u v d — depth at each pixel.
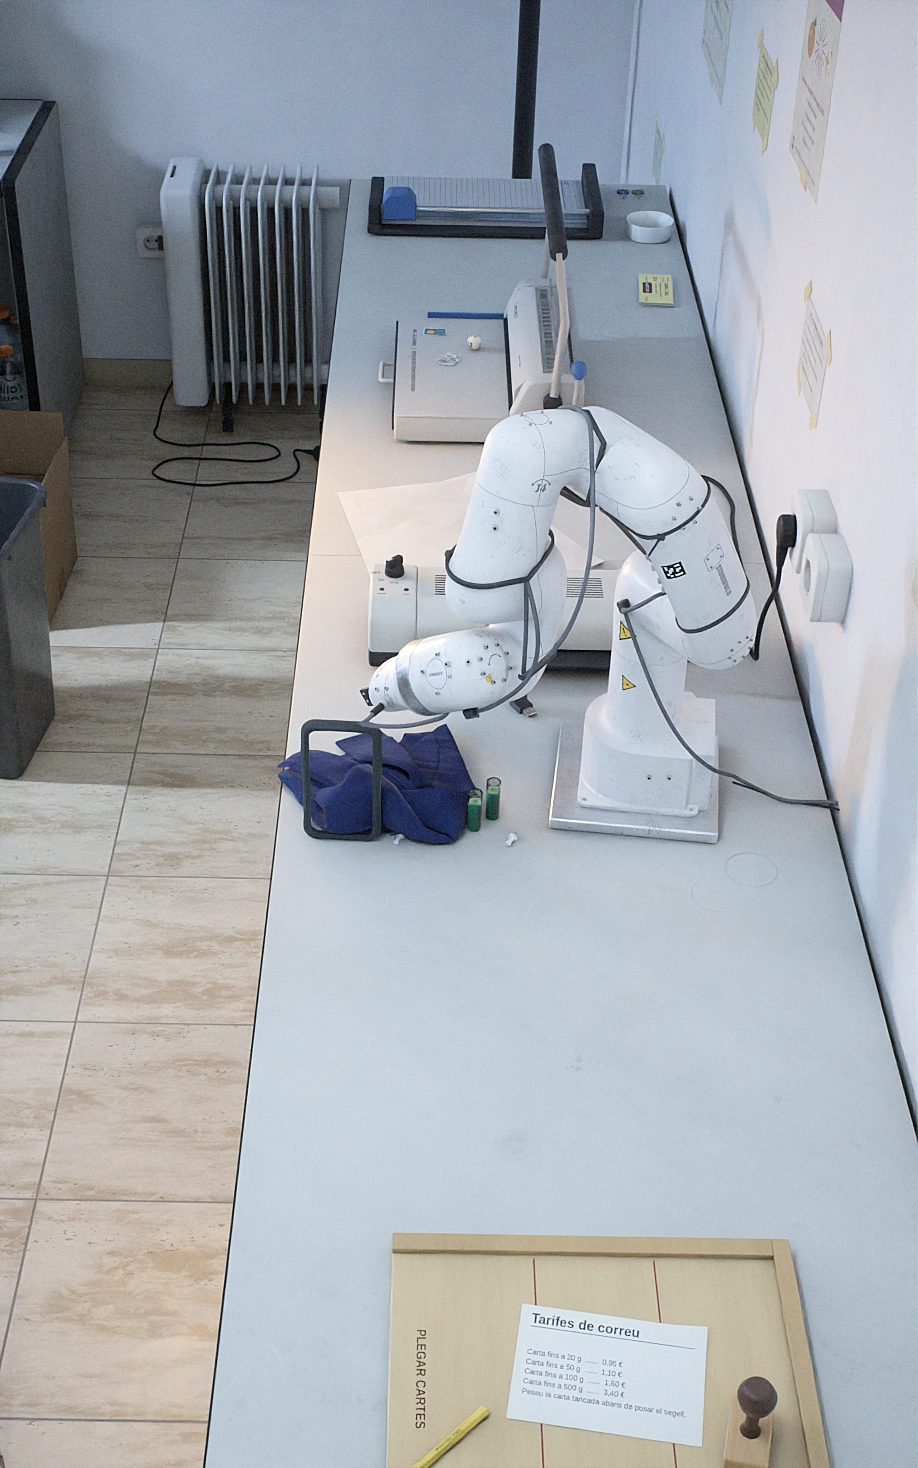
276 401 4.792
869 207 1.954
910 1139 1.664
